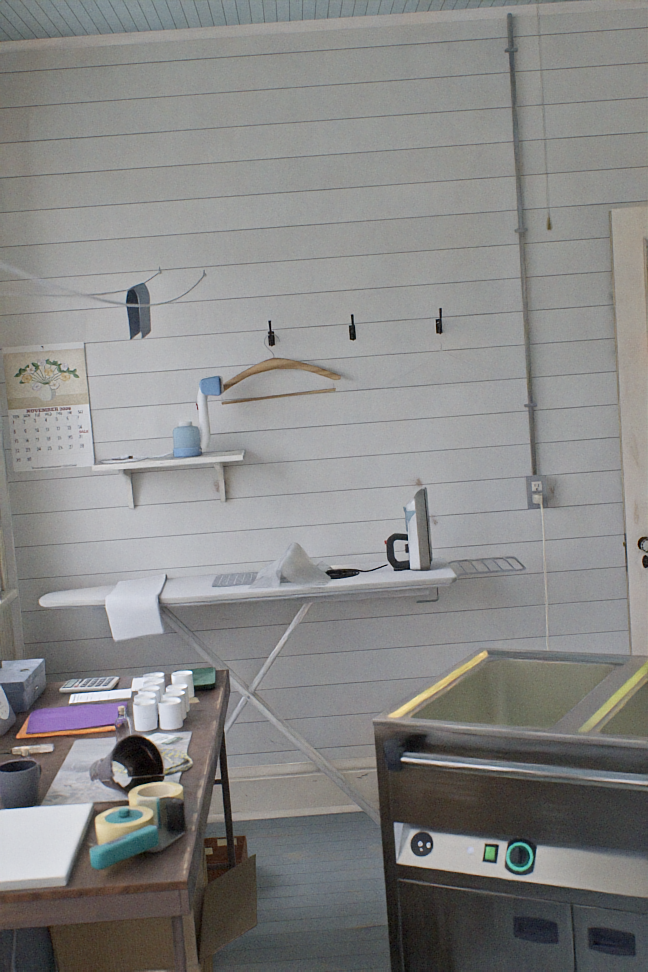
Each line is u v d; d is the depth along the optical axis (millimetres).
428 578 4221
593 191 4524
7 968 3578
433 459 4615
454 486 4627
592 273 4555
